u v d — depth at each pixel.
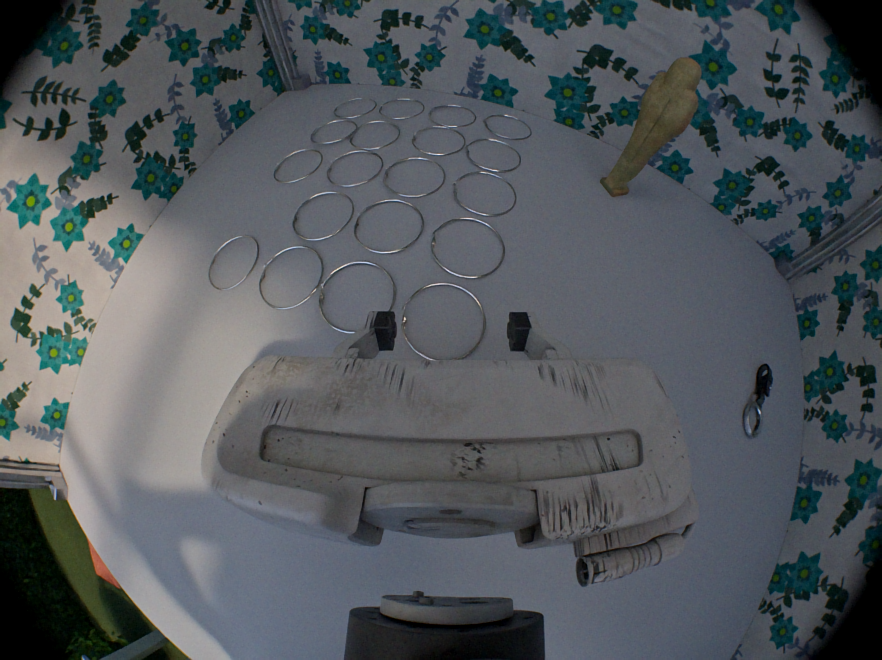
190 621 0.122
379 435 0.091
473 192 0.278
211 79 0.245
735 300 0.243
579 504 0.068
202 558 0.155
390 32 0.274
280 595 0.152
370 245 0.255
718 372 0.213
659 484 0.068
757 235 0.274
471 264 0.248
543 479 0.079
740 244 0.278
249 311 0.234
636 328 0.229
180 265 0.256
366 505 0.071
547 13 0.187
